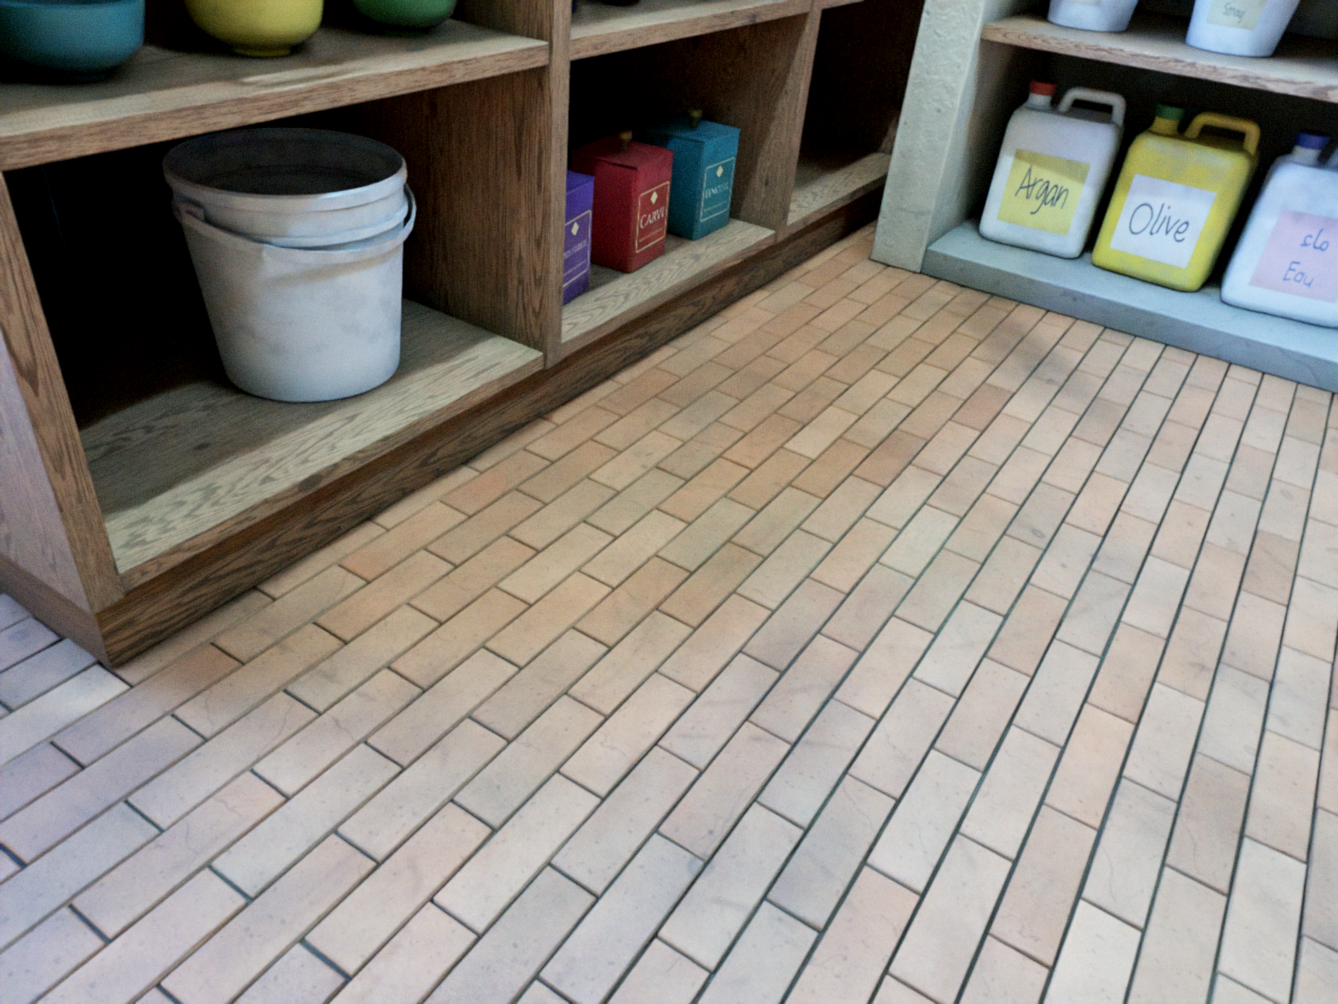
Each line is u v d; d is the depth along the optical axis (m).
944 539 1.174
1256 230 1.656
